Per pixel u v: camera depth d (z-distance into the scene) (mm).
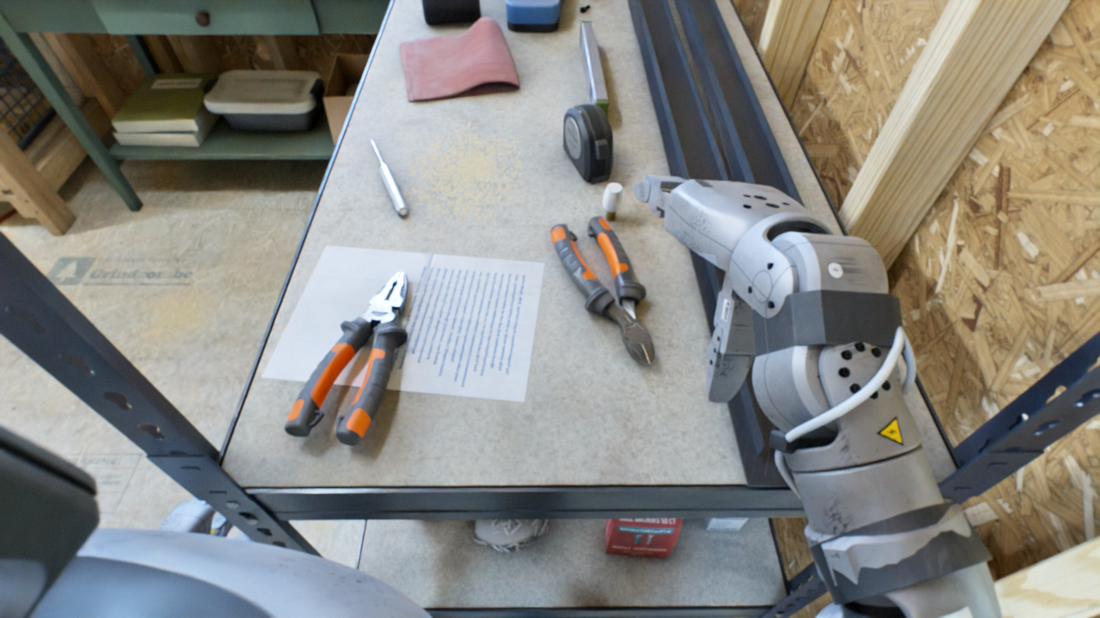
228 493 437
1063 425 366
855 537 250
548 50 902
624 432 483
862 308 269
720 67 857
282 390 507
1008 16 479
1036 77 505
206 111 1886
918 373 665
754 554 821
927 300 649
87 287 1742
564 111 792
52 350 294
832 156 860
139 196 2012
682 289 586
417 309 566
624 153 732
